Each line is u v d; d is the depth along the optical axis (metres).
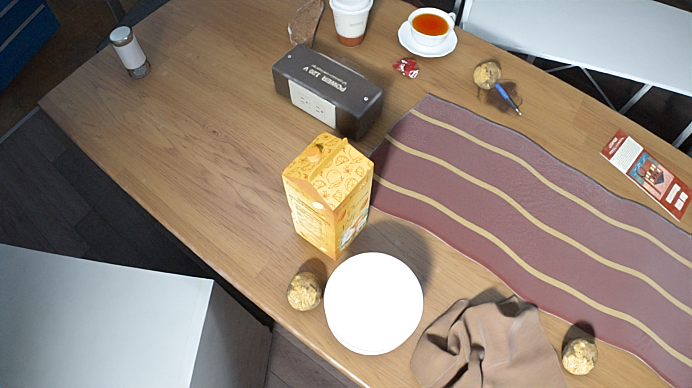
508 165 0.774
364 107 0.740
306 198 0.535
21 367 0.709
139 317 0.774
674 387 0.568
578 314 0.633
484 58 0.919
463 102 0.852
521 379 0.586
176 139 0.795
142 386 0.710
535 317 0.625
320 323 0.629
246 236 0.698
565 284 0.660
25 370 0.707
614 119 0.842
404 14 0.990
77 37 2.283
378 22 0.972
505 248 0.691
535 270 0.672
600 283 0.660
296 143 0.793
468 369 0.565
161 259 1.617
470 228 0.708
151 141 0.792
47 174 1.804
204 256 0.680
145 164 0.766
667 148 0.808
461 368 0.595
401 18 0.982
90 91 0.859
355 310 0.552
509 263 0.677
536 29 1.231
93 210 1.717
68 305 0.778
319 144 0.547
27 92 2.066
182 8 0.998
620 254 0.686
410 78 0.882
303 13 0.968
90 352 0.735
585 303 0.643
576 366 0.562
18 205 1.720
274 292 0.652
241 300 1.545
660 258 0.682
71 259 0.827
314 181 0.507
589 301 0.644
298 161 0.536
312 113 0.815
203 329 0.775
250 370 1.186
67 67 2.156
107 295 0.792
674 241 0.697
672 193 0.750
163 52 0.917
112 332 0.756
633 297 0.647
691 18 1.329
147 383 0.713
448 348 0.587
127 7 2.414
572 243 0.697
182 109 0.833
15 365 0.710
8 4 1.935
